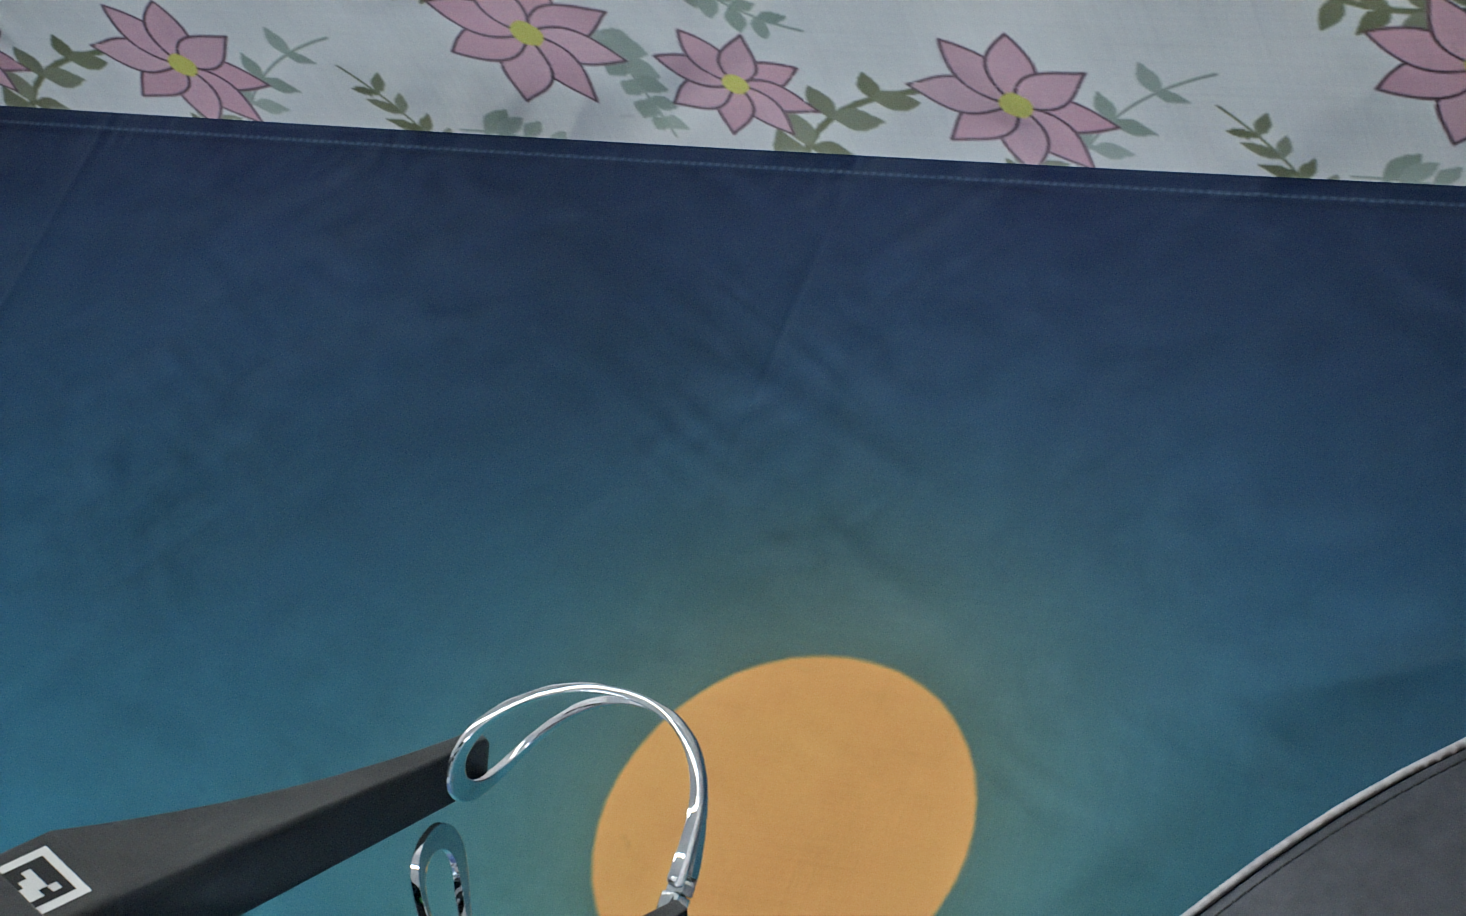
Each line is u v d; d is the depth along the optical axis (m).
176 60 1.122
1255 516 0.910
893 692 0.915
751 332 1.008
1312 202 0.967
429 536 1.003
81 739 1.001
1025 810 0.880
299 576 1.011
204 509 1.040
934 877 0.877
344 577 1.005
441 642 0.978
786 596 0.946
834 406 0.981
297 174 1.115
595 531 0.983
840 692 0.921
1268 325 0.946
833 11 0.982
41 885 0.631
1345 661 0.874
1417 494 0.897
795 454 0.975
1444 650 0.867
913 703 0.911
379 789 0.669
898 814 0.892
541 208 1.068
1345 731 0.862
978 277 0.992
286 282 1.086
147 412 1.072
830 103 1.019
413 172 1.097
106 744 0.997
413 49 1.070
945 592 0.929
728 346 1.008
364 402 1.044
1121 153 0.992
